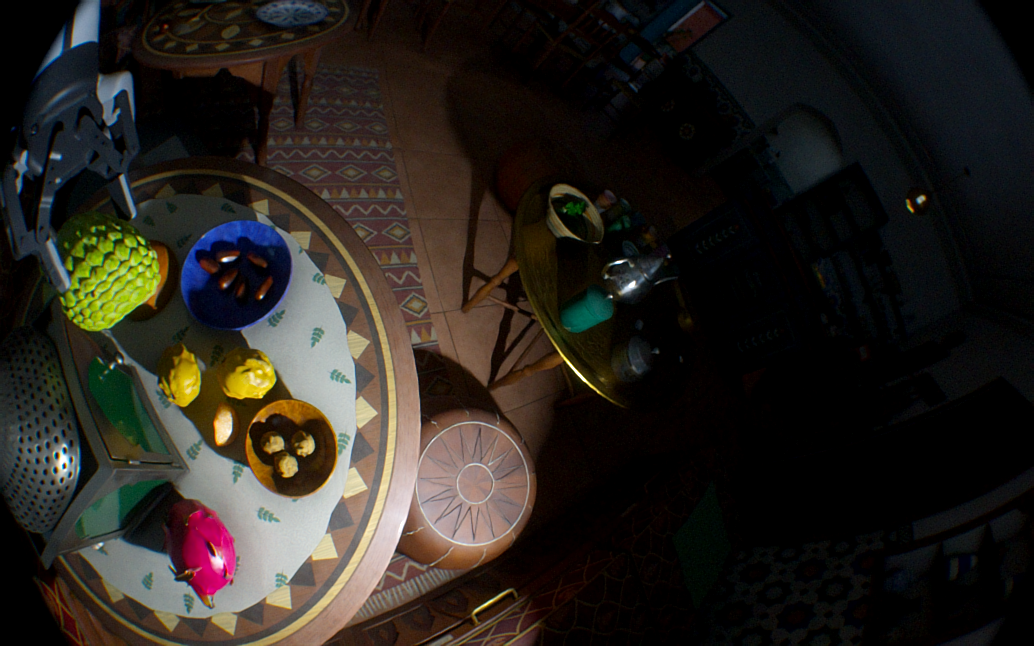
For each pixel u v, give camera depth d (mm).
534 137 1410
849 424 1598
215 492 257
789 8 2152
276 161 930
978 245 1088
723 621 839
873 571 562
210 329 315
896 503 762
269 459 311
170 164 299
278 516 298
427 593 781
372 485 388
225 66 396
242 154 844
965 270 1469
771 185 5073
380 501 386
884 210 2058
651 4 3602
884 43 1023
